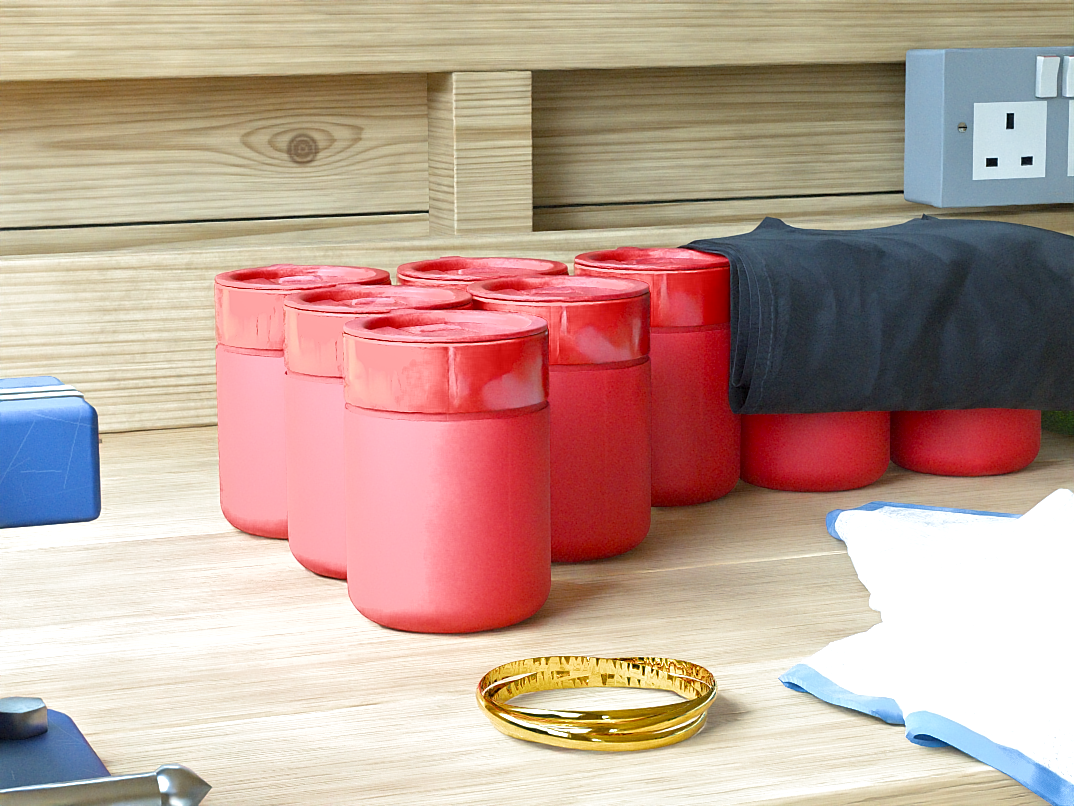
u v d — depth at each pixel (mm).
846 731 758
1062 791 722
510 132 1344
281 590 939
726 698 793
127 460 1198
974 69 1383
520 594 873
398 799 698
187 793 554
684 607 909
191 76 1280
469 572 862
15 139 1297
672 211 1433
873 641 830
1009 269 1106
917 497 1098
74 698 799
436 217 1368
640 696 796
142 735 759
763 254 1072
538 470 875
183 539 1026
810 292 1064
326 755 738
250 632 879
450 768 725
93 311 1256
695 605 911
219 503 1097
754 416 1105
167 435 1263
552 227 1409
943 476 1143
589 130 1408
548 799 697
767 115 1445
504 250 1328
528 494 871
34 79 1252
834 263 1075
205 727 767
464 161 1337
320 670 829
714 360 1069
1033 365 1105
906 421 1141
